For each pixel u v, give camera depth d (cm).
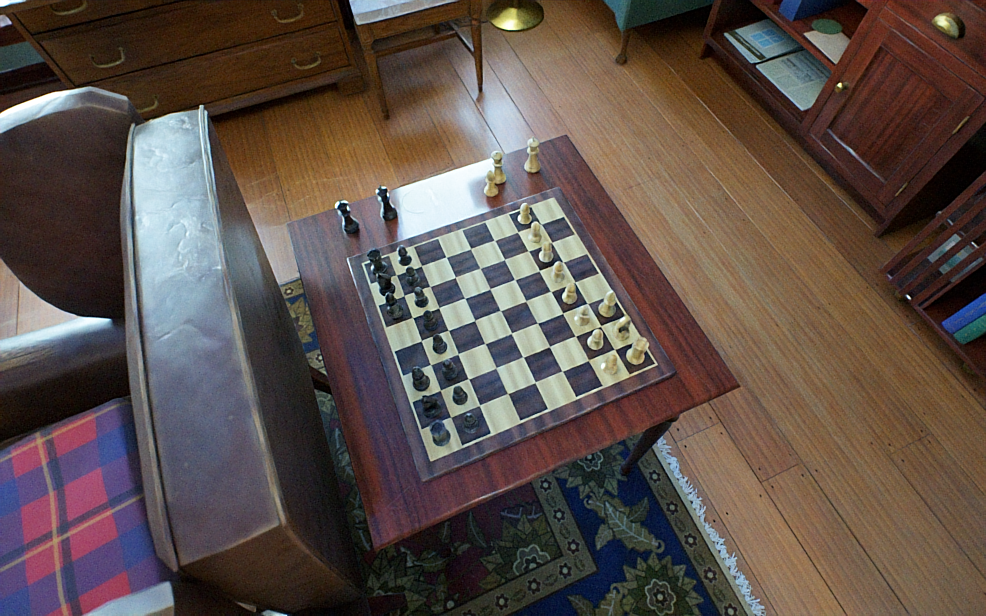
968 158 156.8
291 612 77.6
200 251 55.5
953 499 141.2
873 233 186.1
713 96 223.6
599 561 134.2
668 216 191.3
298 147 211.8
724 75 230.4
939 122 150.2
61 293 91.6
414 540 93.7
